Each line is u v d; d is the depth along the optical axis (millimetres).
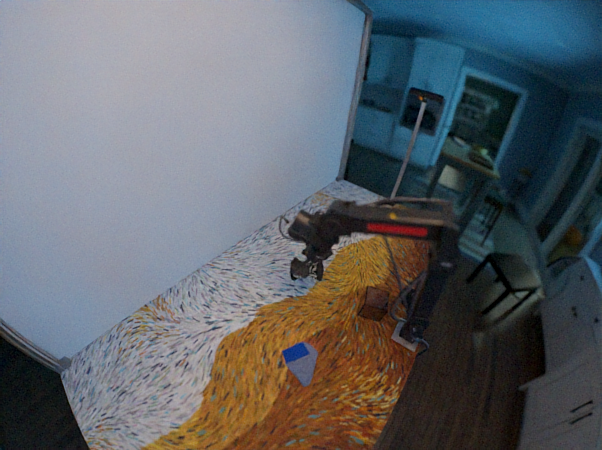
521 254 2126
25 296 258
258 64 548
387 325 640
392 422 894
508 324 1353
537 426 518
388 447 783
